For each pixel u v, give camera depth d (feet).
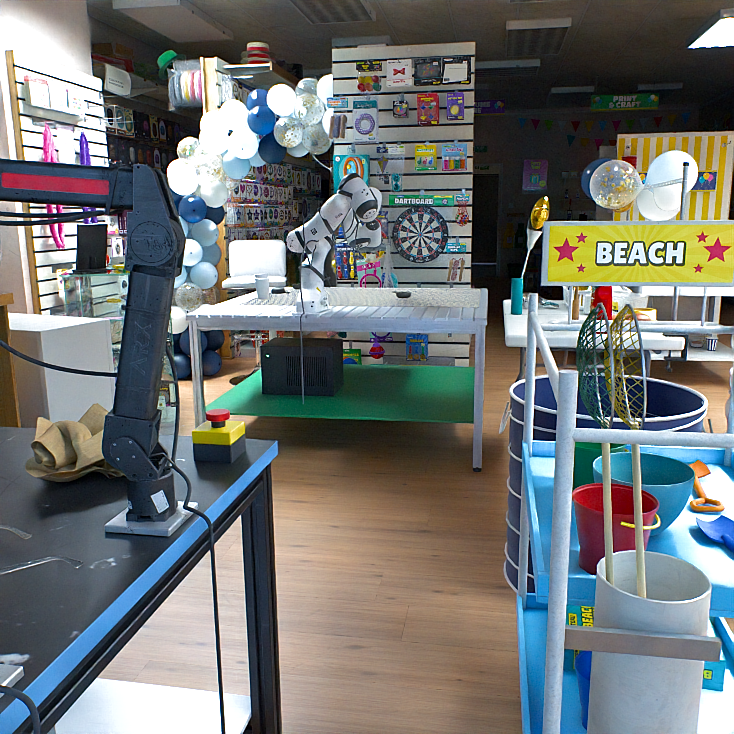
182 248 2.980
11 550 2.908
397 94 14.866
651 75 31.375
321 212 10.510
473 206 54.855
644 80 32.553
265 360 12.454
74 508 3.322
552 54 25.827
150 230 2.788
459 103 14.302
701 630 3.138
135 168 2.736
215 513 3.391
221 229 18.944
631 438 2.849
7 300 8.000
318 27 22.769
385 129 15.052
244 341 20.448
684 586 3.423
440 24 22.561
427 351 15.553
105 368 9.642
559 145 41.412
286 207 23.236
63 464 3.599
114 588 2.602
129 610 2.686
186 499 3.152
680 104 39.888
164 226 2.790
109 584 2.631
